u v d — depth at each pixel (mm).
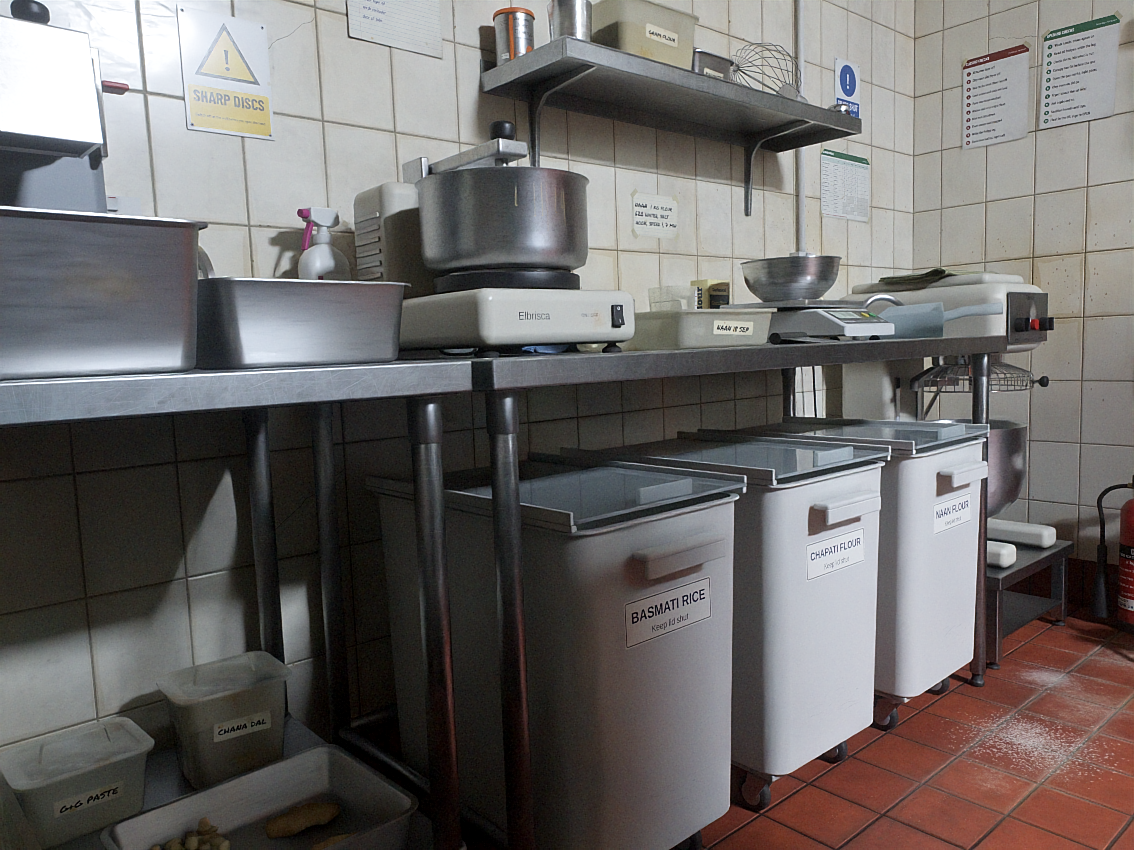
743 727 1590
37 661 1318
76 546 1345
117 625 1390
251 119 1488
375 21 1634
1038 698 2092
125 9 1352
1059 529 2803
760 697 1550
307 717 1619
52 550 1323
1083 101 2635
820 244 2690
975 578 2048
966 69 2887
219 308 924
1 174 933
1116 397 2644
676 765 1339
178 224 830
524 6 1871
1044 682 2185
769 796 1616
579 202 1289
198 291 948
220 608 1499
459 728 1445
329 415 1540
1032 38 2728
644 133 2140
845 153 2758
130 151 1367
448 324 1224
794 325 1920
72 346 782
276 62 1515
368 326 1043
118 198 1326
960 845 1507
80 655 1357
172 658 1450
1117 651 2377
